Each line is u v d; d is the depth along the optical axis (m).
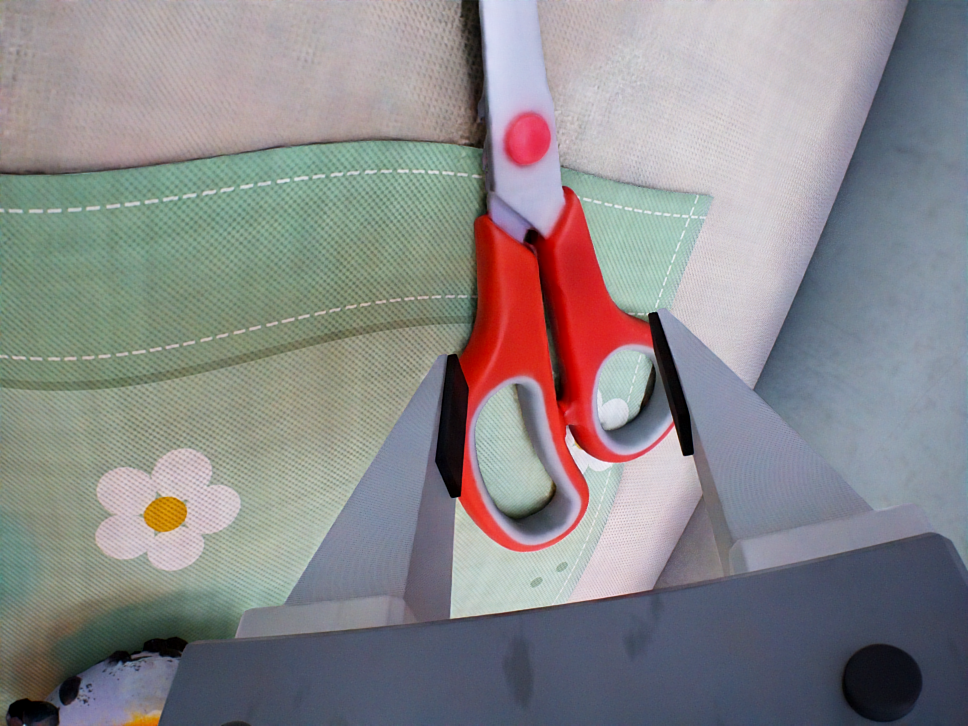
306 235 0.137
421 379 0.168
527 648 0.059
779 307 0.233
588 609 0.061
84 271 0.119
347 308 0.150
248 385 0.147
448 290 0.160
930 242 0.206
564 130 0.157
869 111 0.225
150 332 0.131
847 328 0.231
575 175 0.162
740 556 0.080
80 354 0.125
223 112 0.121
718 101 0.175
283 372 0.149
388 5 0.126
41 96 0.104
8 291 0.113
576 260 0.159
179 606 0.164
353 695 0.060
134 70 0.110
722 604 0.057
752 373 0.243
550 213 0.153
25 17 0.098
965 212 0.196
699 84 0.169
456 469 0.128
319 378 0.154
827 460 0.233
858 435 0.224
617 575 0.255
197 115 0.119
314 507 0.170
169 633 0.166
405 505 0.110
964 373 0.195
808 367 0.243
